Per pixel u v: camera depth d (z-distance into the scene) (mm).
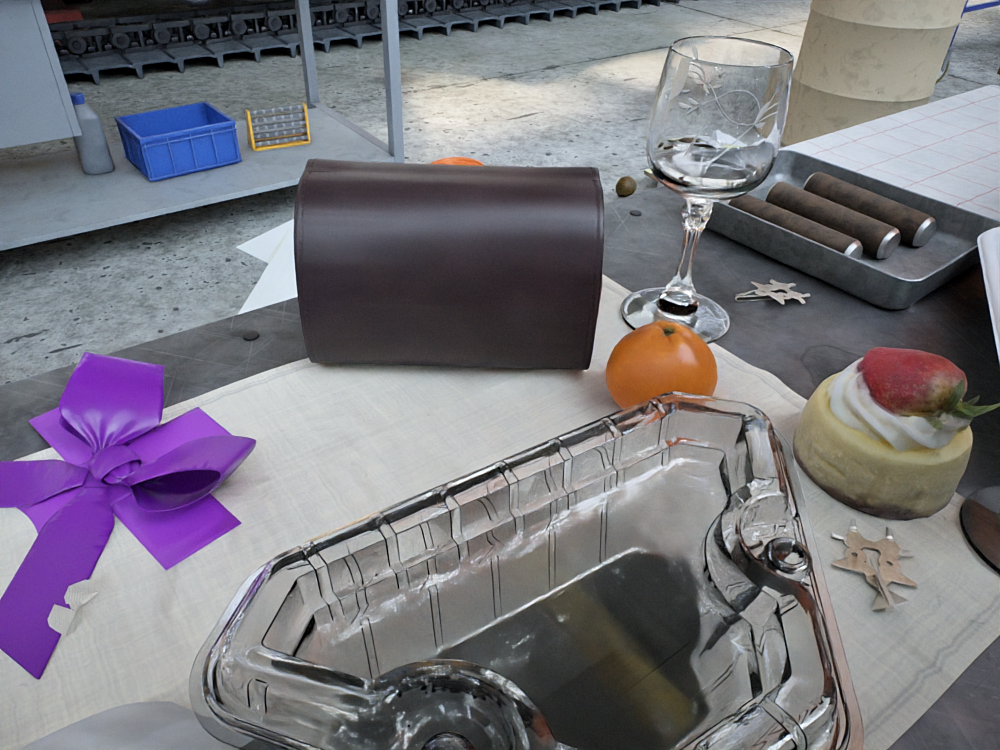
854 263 526
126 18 3938
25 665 295
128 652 301
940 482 358
